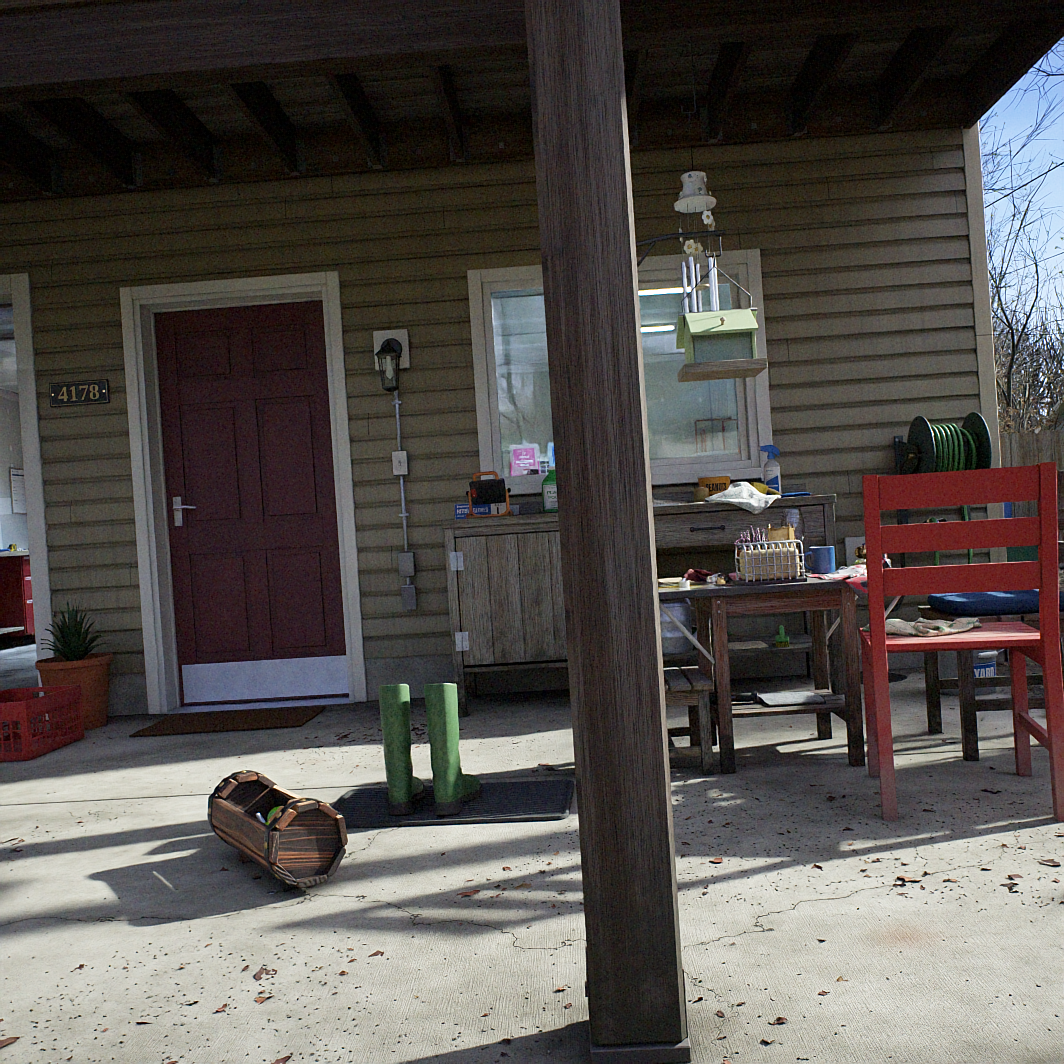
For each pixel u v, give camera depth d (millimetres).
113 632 5093
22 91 3319
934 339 4923
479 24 3226
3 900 2413
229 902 2305
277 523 5198
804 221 4937
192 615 5218
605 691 1502
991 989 1659
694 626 4781
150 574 5055
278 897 2318
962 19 3244
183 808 3172
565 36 1494
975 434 4628
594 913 1505
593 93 1493
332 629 5194
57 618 5089
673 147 4932
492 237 4992
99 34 3268
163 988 1871
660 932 1502
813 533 4365
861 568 3255
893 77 4599
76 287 5065
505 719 4310
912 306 4920
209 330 5201
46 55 3275
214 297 5042
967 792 2785
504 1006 1716
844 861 2309
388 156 4949
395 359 4846
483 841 2638
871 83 4870
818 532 4364
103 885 2479
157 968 1963
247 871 2518
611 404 1497
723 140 4892
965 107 4841
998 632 2733
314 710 4794
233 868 2548
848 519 4959
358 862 2533
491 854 2528
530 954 1919
